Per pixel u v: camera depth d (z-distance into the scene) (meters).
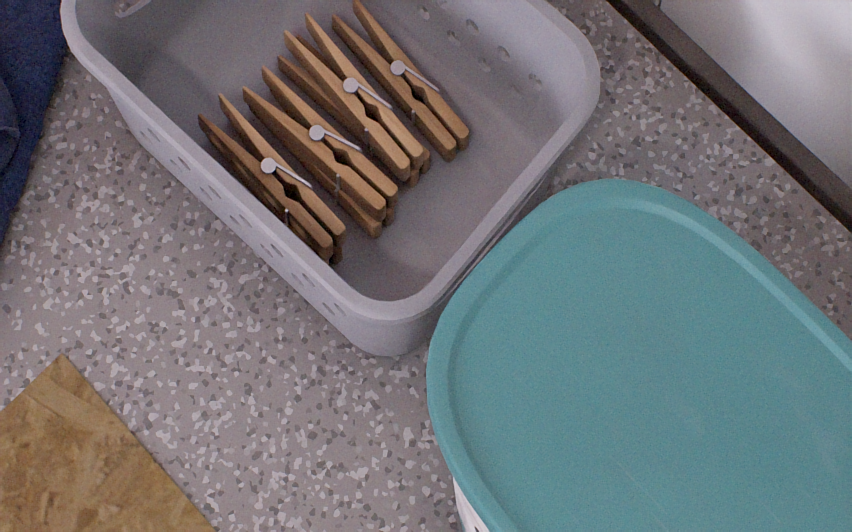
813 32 0.705
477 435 0.612
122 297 0.737
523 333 0.625
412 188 0.752
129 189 0.754
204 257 0.743
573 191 0.642
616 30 0.782
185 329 0.732
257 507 0.706
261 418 0.719
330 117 0.763
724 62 0.767
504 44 0.732
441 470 0.712
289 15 0.780
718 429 0.614
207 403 0.721
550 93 0.728
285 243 0.668
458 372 0.620
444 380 0.617
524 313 0.628
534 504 0.604
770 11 0.719
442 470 0.712
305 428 0.718
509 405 0.616
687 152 0.762
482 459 0.609
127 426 0.717
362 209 0.736
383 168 0.755
